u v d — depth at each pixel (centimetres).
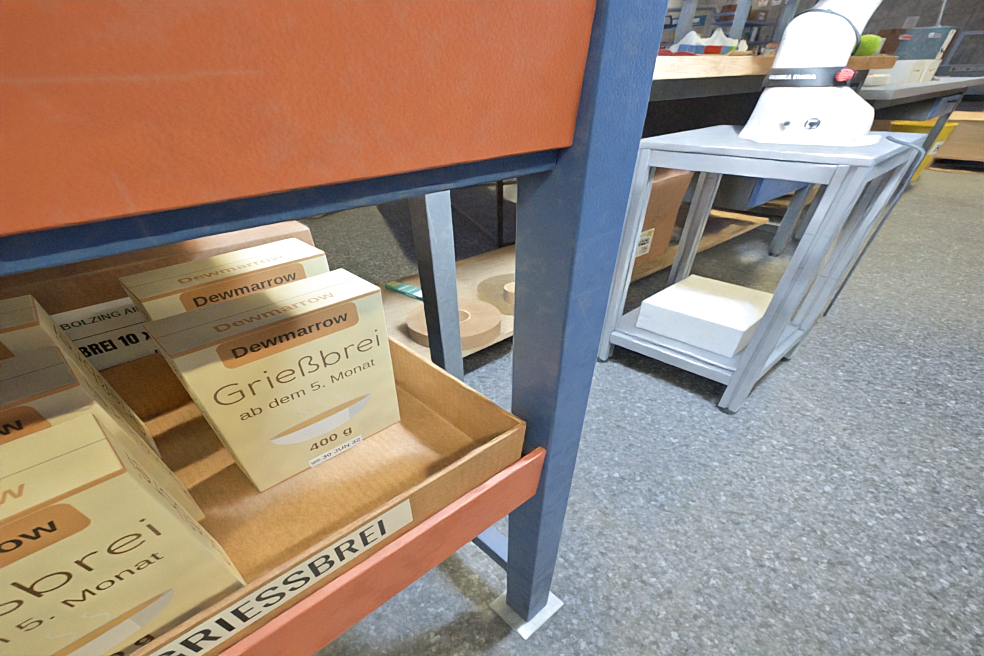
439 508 33.6
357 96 14.3
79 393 23.7
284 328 29.3
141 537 21.3
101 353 39.2
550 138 20.8
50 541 18.3
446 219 71.0
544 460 39.9
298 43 12.5
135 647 25.6
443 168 19.0
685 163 86.9
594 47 19.1
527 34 16.9
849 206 73.6
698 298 118.1
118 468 18.6
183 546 23.6
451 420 44.0
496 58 16.7
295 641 29.1
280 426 34.1
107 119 11.0
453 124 17.1
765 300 116.1
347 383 36.2
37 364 24.5
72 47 9.9
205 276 33.9
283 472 37.4
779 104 82.3
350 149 15.2
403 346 43.3
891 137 79.1
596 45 19.0
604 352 127.6
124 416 35.7
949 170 348.2
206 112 12.1
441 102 16.3
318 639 31.3
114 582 21.8
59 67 10.0
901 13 986.7
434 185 19.2
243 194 13.9
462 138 17.8
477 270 152.3
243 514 35.6
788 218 189.5
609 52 19.3
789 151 75.0
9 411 22.0
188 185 12.9
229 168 13.3
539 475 41.4
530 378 34.9
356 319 32.9
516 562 58.6
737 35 196.7
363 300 32.3
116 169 11.6
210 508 36.0
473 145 18.3
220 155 12.9
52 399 23.0
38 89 10.0
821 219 76.6
